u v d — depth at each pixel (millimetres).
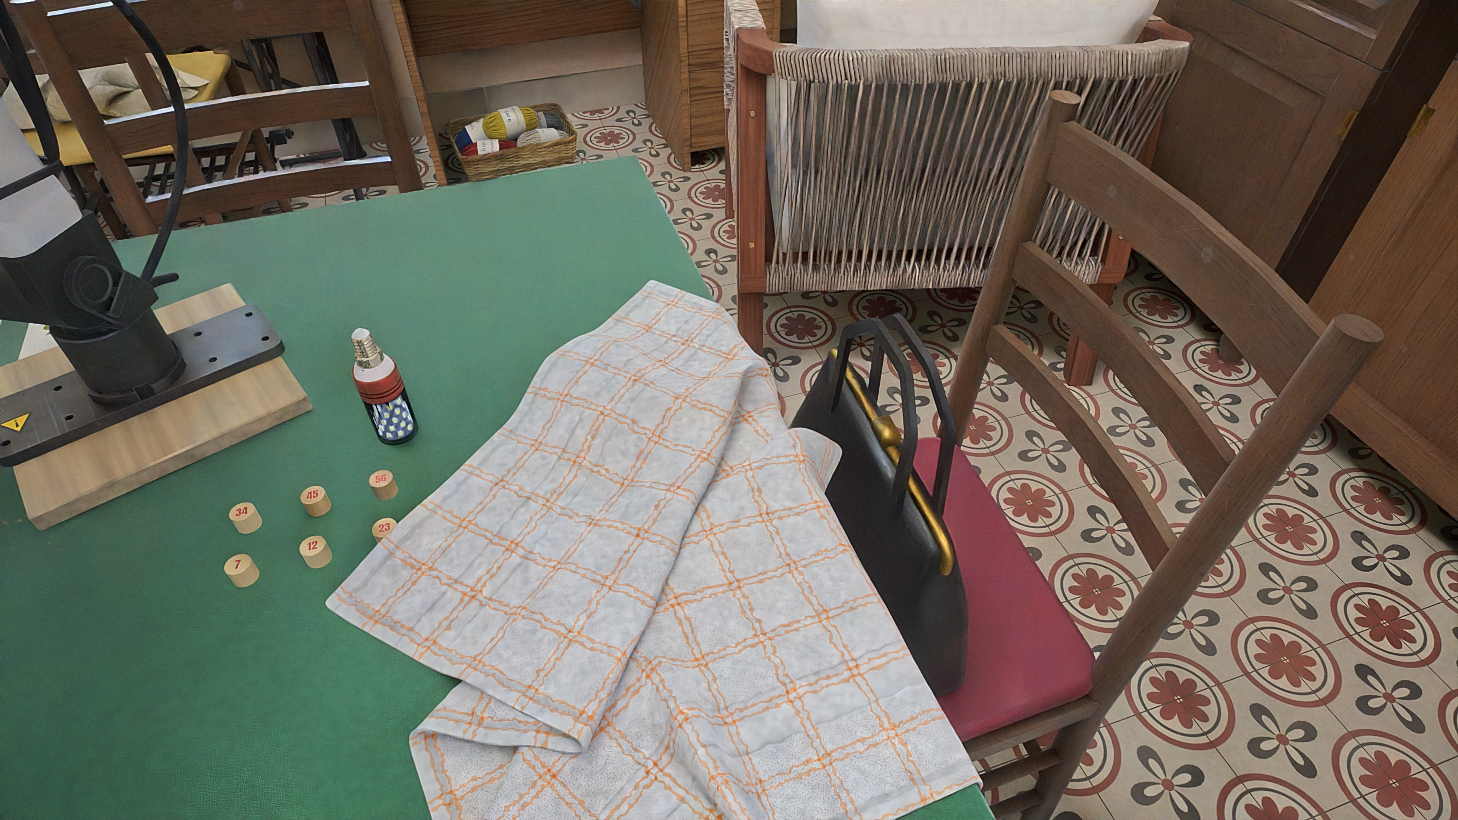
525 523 586
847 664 510
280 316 750
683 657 510
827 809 451
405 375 696
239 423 634
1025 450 1653
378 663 514
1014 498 1569
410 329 737
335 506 599
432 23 2311
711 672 507
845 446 784
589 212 868
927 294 2004
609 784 459
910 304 1977
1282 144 1557
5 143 512
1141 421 1708
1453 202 1275
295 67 2334
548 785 453
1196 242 656
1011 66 1262
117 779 466
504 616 529
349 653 519
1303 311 570
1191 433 678
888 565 717
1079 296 791
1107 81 1327
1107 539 1503
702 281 786
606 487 607
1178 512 1545
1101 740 1247
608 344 684
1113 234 1574
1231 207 1690
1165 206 680
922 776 463
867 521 745
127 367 620
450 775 464
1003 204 1493
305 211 871
